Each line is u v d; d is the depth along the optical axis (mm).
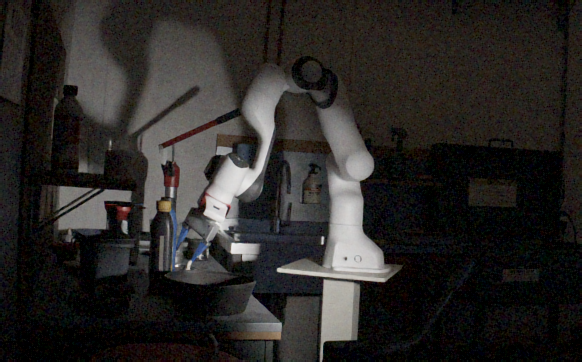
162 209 1871
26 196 1521
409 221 4012
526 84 4365
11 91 1177
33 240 1737
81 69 3385
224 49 3673
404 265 3438
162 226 1864
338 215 2414
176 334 1576
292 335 3748
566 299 3684
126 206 2501
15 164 1334
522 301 3581
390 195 3975
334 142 2408
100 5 3431
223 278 1852
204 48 3633
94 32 3416
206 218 2153
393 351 636
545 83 4418
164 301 1778
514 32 4347
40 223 1853
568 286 3691
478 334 3485
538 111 4391
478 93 4235
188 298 1655
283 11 3781
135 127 3482
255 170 2285
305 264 2441
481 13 4264
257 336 1650
